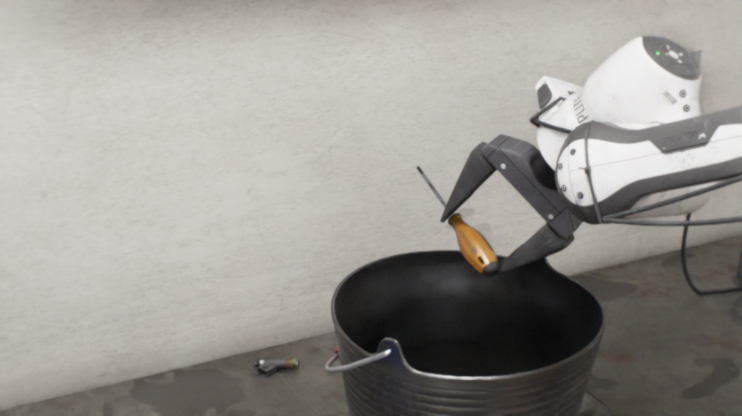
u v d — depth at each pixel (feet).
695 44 6.963
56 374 5.805
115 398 5.805
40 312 5.656
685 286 6.987
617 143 3.981
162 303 5.938
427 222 6.516
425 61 6.159
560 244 4.802
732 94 7.236
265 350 6.237
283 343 6.353
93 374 5.897
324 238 6.245
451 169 6.468
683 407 5.846
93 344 5.841
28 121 5.317
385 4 5.939
